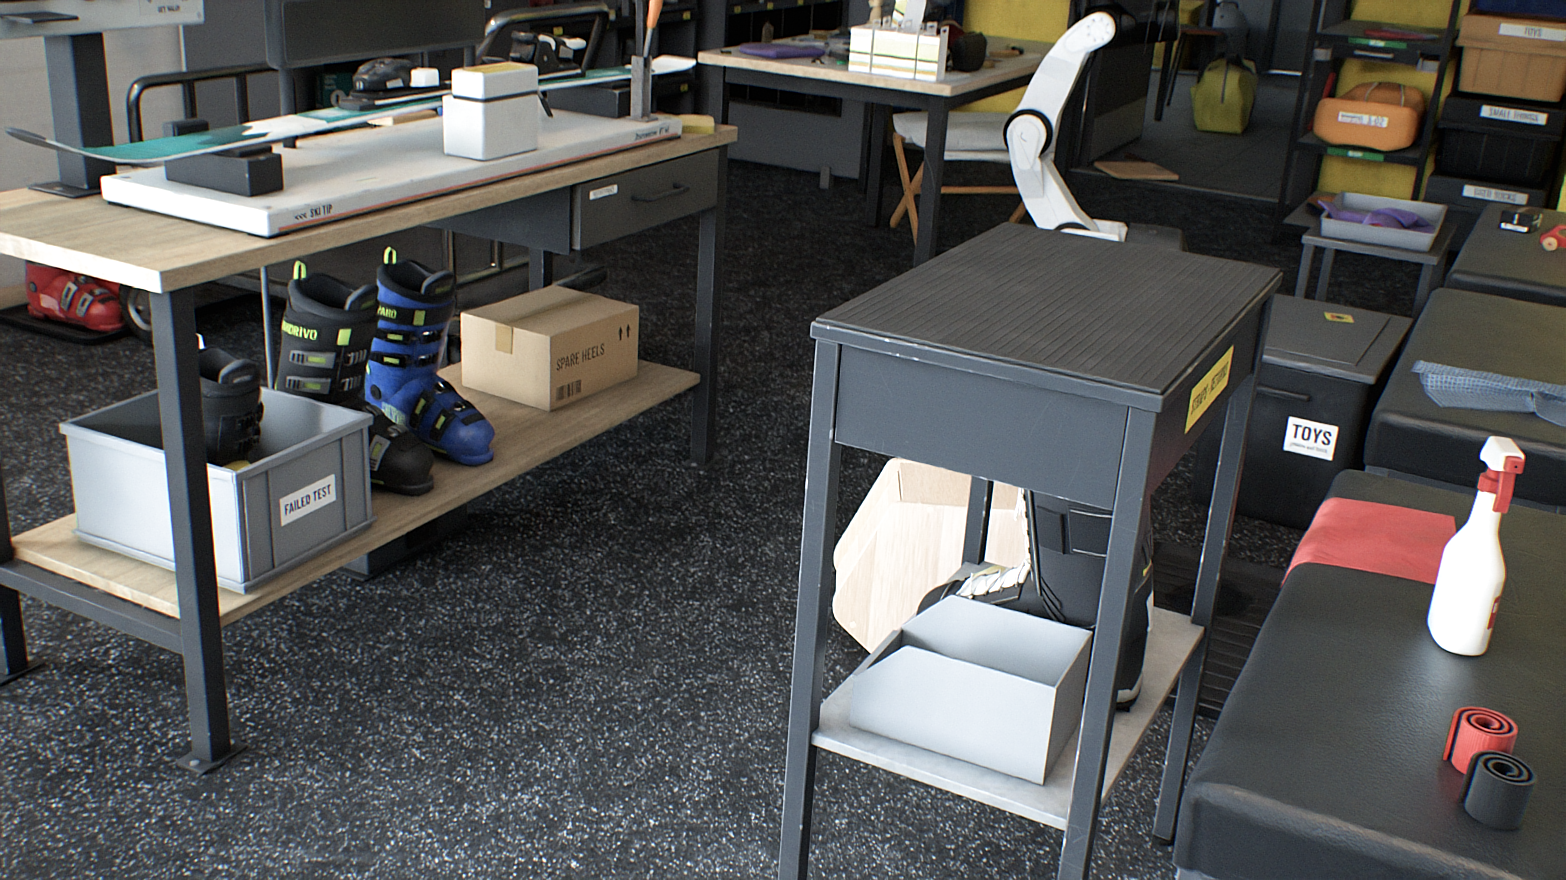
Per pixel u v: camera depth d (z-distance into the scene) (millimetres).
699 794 2243
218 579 2279
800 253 5276
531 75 2559
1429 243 3905
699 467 3400
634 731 2391
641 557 2970
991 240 1945
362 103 2413
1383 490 2204
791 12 6142
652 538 3054
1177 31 4173
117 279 1980
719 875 2070
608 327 3171
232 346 3993
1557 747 1566
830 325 1572
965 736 1708
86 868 2003
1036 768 1679
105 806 2129
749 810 2214
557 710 2434
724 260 5124
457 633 2646
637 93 2932
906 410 1566
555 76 2837
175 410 2034
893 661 1719
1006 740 1685
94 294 3998
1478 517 1708
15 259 4137
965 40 4314
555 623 2701
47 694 2387
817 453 1628
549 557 2946
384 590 2778
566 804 2200
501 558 2929
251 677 2471
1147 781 2348
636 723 2413
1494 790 1412
